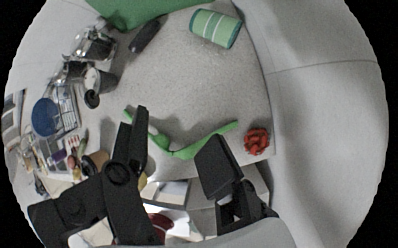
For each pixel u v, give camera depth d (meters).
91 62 0.357
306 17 0.081
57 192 1.192
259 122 0.359
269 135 0.365
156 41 0.329
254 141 0.345
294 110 0.223
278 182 0.378
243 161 0.392
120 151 0.050
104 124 0.409
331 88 0.098
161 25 0.314
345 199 0.061
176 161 0.412
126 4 0.206
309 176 0.184
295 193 0.245
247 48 0.312
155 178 0.438
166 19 0.307
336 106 0.096
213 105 0.361
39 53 0.126
